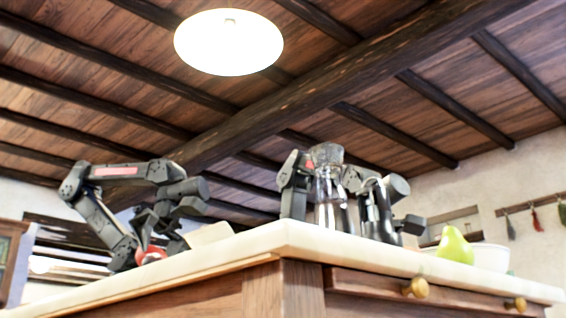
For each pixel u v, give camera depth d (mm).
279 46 1671
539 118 3535
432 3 2295
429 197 4299
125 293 738
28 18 2435
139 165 1163
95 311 878
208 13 1556
